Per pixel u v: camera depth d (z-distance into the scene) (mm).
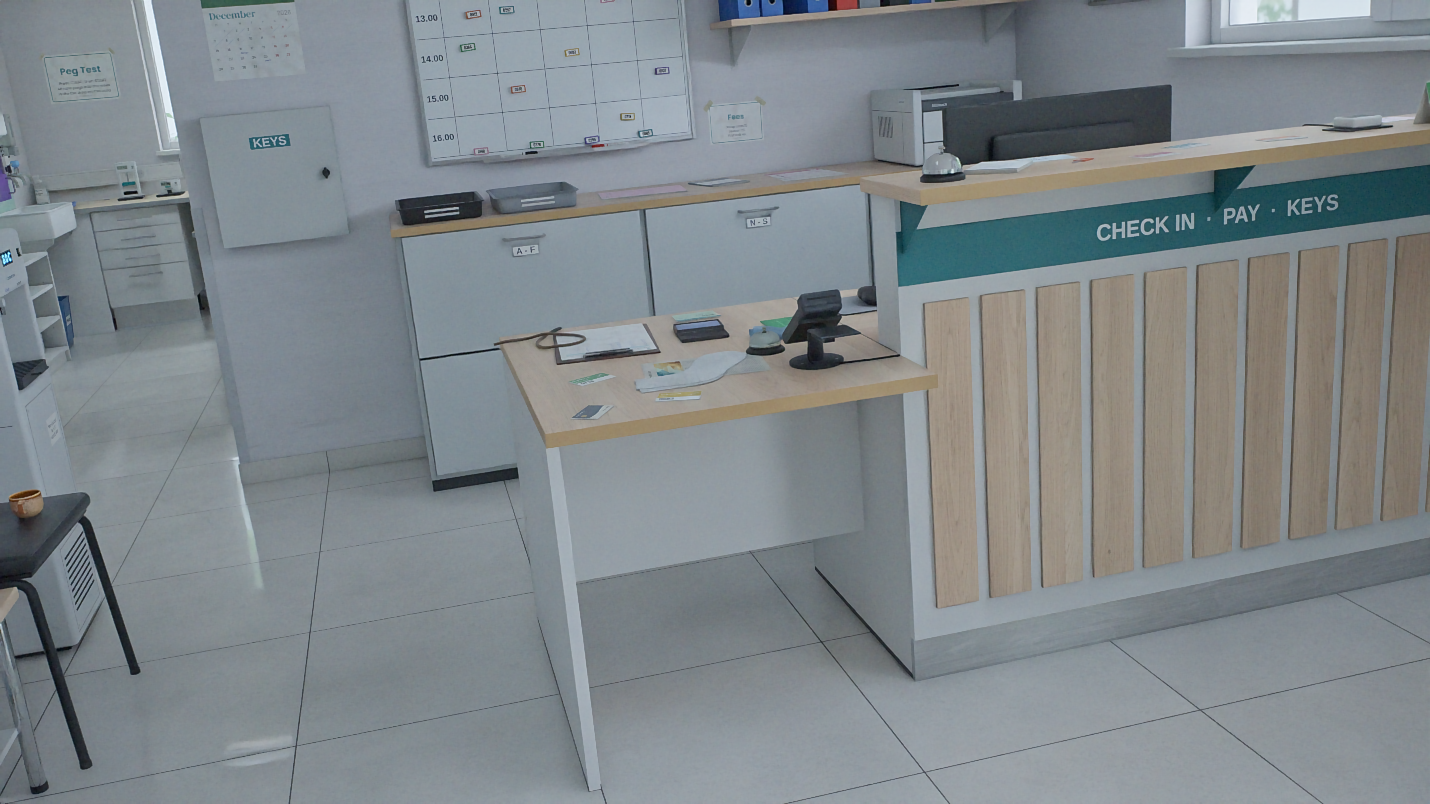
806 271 4413
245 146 4246
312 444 4624
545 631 3020
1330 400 2844
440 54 4399
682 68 4615
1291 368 2809
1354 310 2802
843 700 2719
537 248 4162
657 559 2841
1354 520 2941
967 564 2712
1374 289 2802
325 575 3672
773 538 2900
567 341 2943
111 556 3984
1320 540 2943
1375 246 2776
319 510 4239
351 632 3275
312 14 4282
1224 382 2763
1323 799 2238
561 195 4203
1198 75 3858
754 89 4713
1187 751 2419
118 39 8035
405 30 4366
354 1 4304
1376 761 2334
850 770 2457
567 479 2745
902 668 2833
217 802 2544
